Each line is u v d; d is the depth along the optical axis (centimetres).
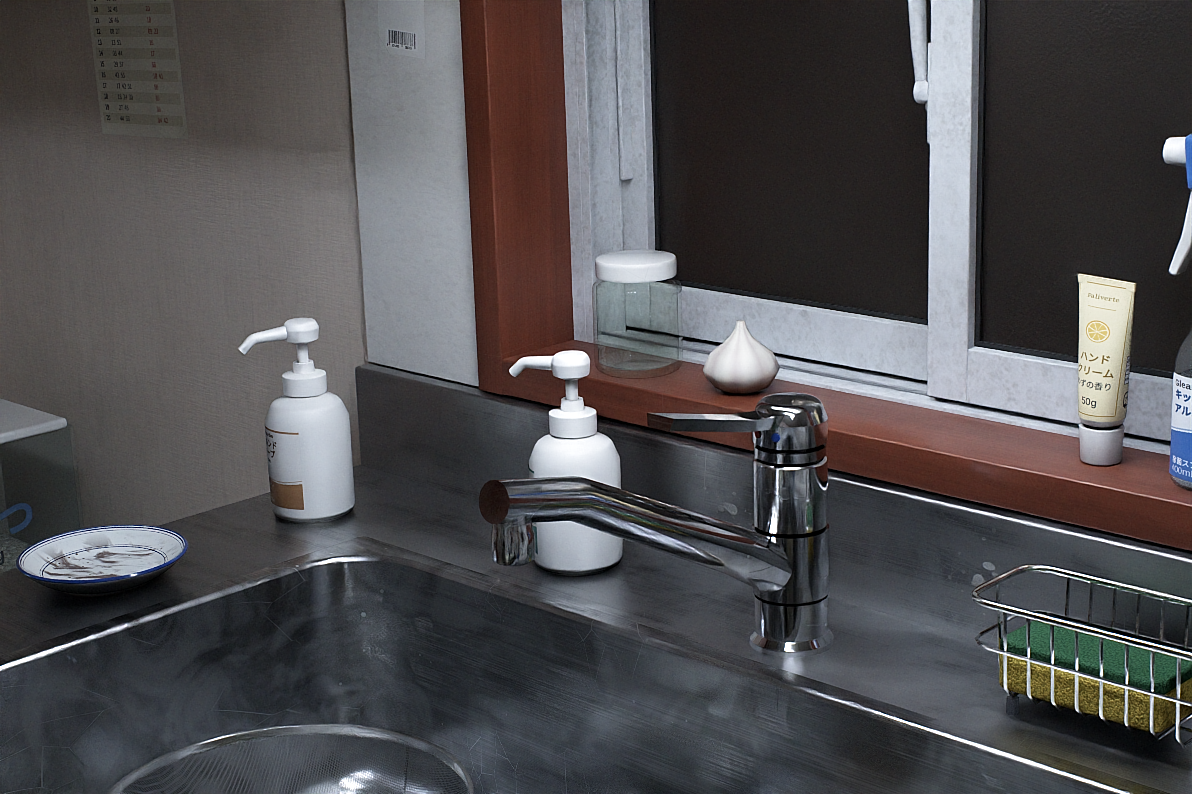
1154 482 124.9
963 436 136.1
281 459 159.7
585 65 159.9
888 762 122.0
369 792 155.5
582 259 164.7
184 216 191.4
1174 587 121.6
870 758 122.9
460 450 166.4
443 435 167.6
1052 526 127.2
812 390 149.0
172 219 192.9
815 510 129.3
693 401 147.7
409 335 170.5
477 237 160.5
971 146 136.9
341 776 156.0
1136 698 115.0
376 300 172.6
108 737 140.9
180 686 144.9
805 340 155.1
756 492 130.2
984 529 130.6
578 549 146.2
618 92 161.7
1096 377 127.1
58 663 137.2
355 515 162.9
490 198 158.5
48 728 137.3
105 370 207.5
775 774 128.8
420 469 170.7
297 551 154.8
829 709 124.6
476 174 159.0
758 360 147.1
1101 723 119.7
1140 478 125.8
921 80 139.4
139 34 190.2
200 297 192.4
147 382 202.3
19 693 135.3
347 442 161.4
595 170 164.0
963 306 140.0
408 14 161.8
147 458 205.3
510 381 161.4
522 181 160.2
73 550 153.2
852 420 140.8
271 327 185.3
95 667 139.4
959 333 140.7
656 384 152.3
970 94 135.9
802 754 126.8
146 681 142.7
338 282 176.8
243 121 181.6
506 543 111.8
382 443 173.6
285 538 157.9
